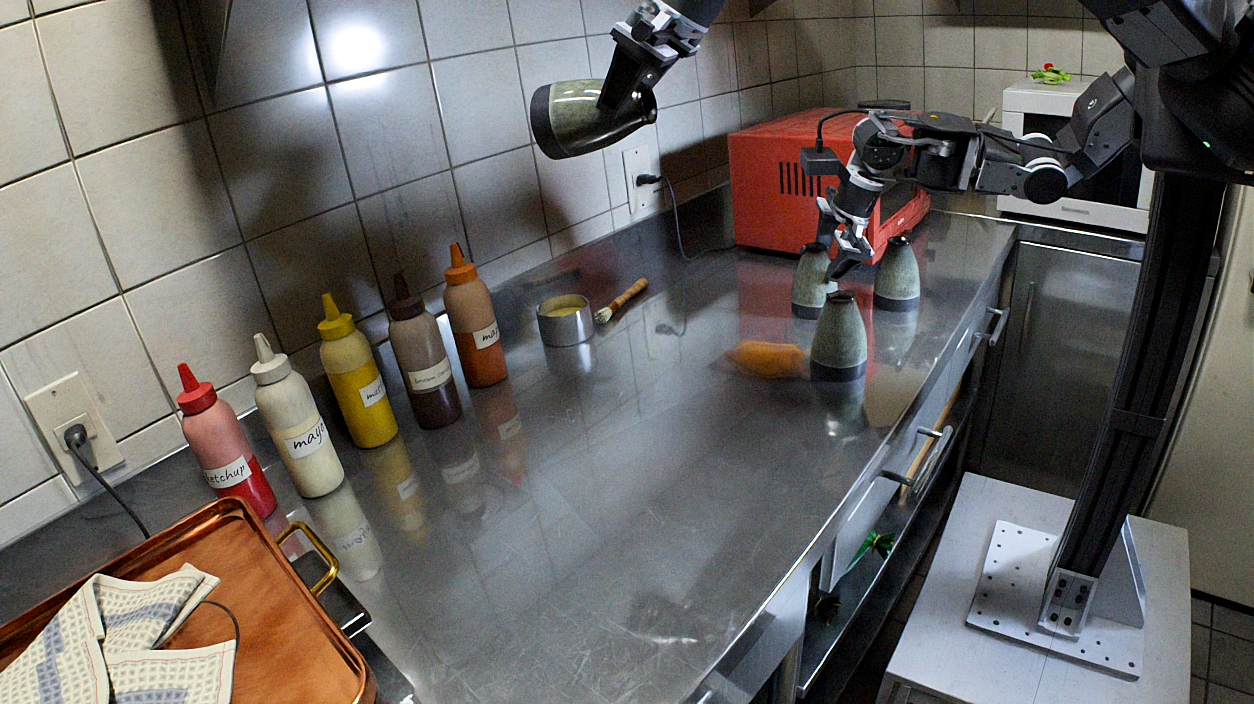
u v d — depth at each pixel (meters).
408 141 0.777
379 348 0.802
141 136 0.537
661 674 0.409
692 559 0.506
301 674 0.349
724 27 1.216
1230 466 0.888
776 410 0.680
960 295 0.862
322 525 0.604
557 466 0.649
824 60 1.577
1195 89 0.292
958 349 0.876
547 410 0.750
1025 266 1.144
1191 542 0.991
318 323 0.743
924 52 1.578
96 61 0.480
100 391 0.557
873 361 0.738
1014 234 1.095
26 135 0.447
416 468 0.677
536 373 0.838
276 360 0.593
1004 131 0.670
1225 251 0.842
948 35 1.506
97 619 0.369
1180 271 0.457
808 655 0.782
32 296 0.485
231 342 0.663
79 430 0.525
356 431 0.710
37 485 0.515
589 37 0.959
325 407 0.760
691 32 0.454
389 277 0.805
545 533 0.560
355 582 0.526
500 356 0.820
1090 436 1.165
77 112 0.480
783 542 0.505
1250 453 0.850
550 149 0.534
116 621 0.388
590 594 0.487
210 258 0.625
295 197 0.684
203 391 0.557
